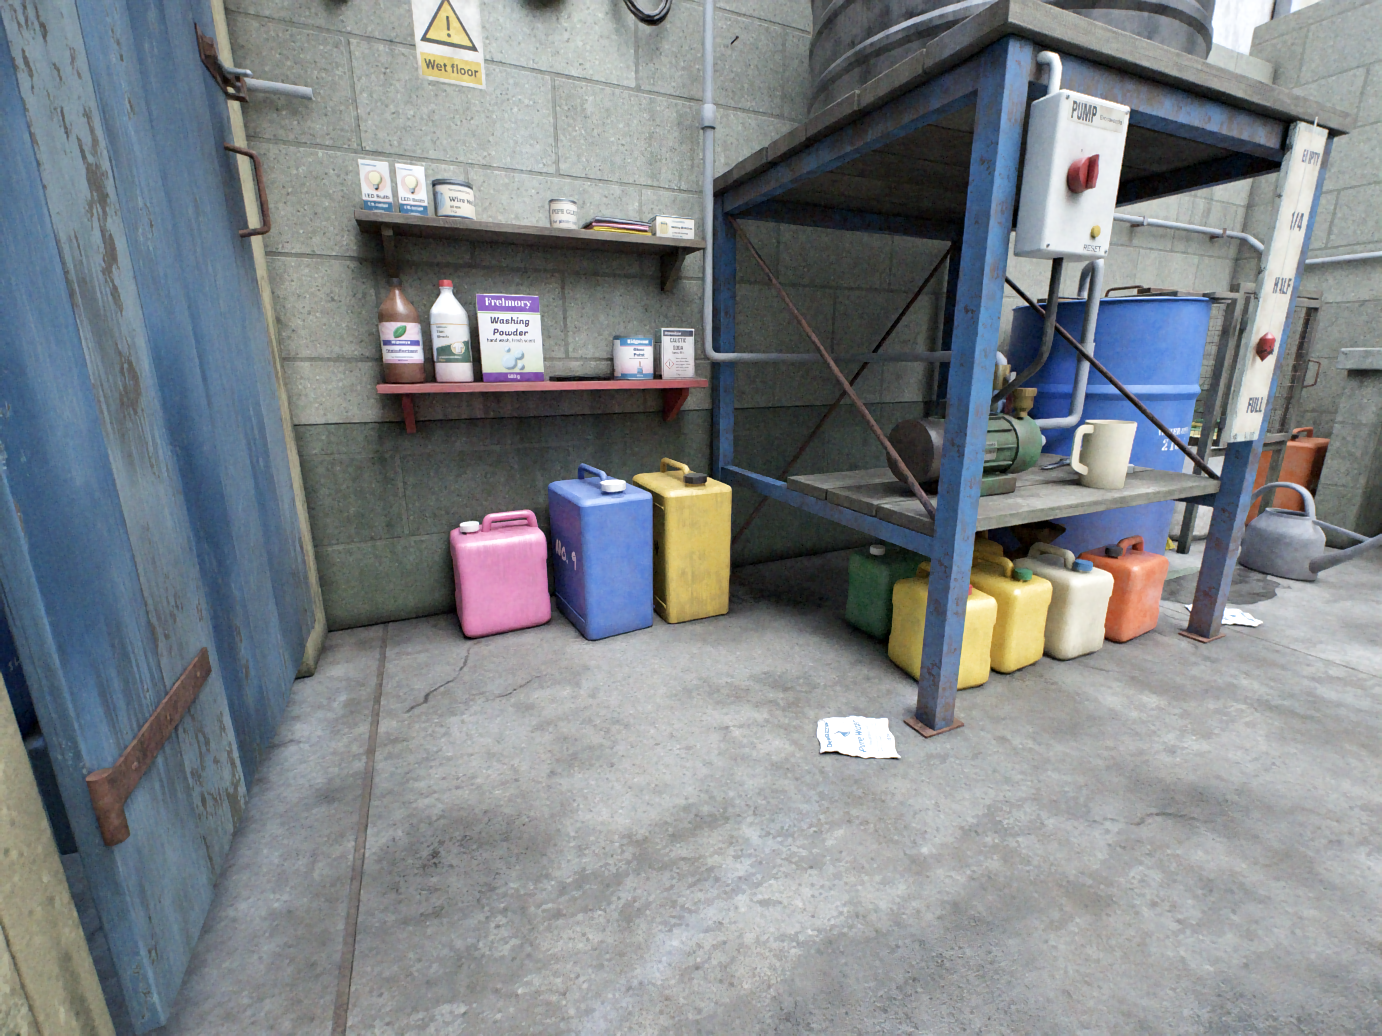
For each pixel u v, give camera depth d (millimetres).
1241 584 1900
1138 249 2578
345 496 1526
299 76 1308
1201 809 948
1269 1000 665
